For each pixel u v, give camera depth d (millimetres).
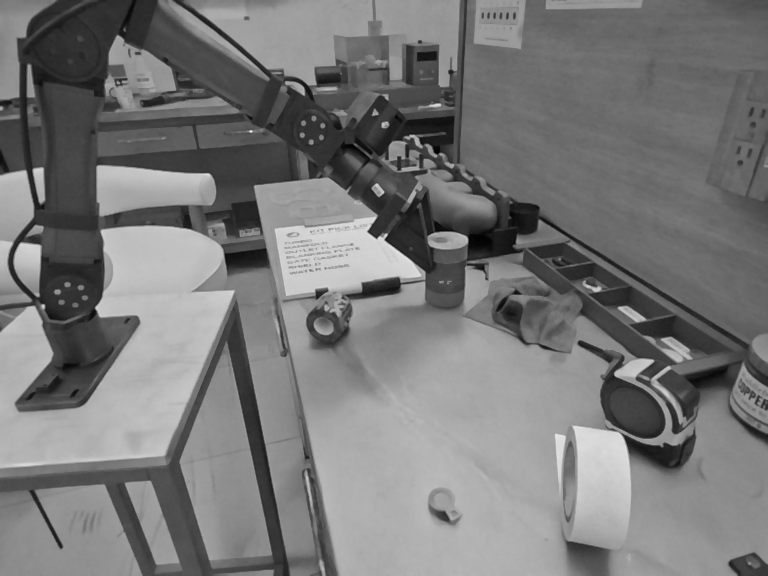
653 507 437
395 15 2966
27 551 1409
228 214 3088
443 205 886
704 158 649
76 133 530
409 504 445
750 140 535
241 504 1512
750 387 504
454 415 539
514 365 611
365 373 605
